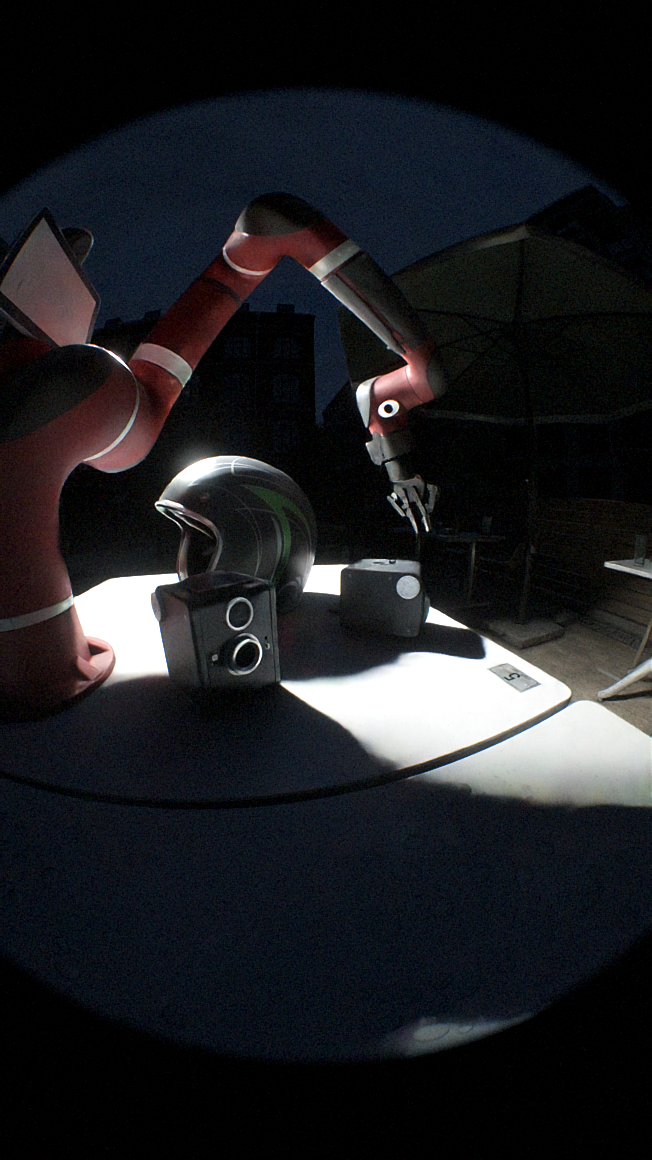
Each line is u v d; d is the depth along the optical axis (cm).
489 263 72.1
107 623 43.4
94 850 8.9
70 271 15.3
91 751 16.8
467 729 20.4
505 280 85.1
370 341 170.8
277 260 31.3
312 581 71.3
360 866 10.5
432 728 21.2
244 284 35.6
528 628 187.3
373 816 13.8
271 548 41.2
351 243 25.0
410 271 84.3
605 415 185.4
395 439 54.9
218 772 17.2
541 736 17.6
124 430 27.7
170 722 22.0
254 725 22.5
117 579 76.4
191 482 38.7
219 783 16.2
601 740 14.6
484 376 221.6
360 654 34.9
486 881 7.9
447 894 7.8
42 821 9.2
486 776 15.3
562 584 247.2
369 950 5.5
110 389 21.8
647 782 8.4
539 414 249.2
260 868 10.4
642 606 152.9
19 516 18.1
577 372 156.7
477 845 10.3
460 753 18.3
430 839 11.5
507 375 211.2
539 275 68.2
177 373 36.5
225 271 32.6
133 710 22.9
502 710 21.9
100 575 426.1
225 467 40.1
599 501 192.5
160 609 24.0
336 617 47.4
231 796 15.3
